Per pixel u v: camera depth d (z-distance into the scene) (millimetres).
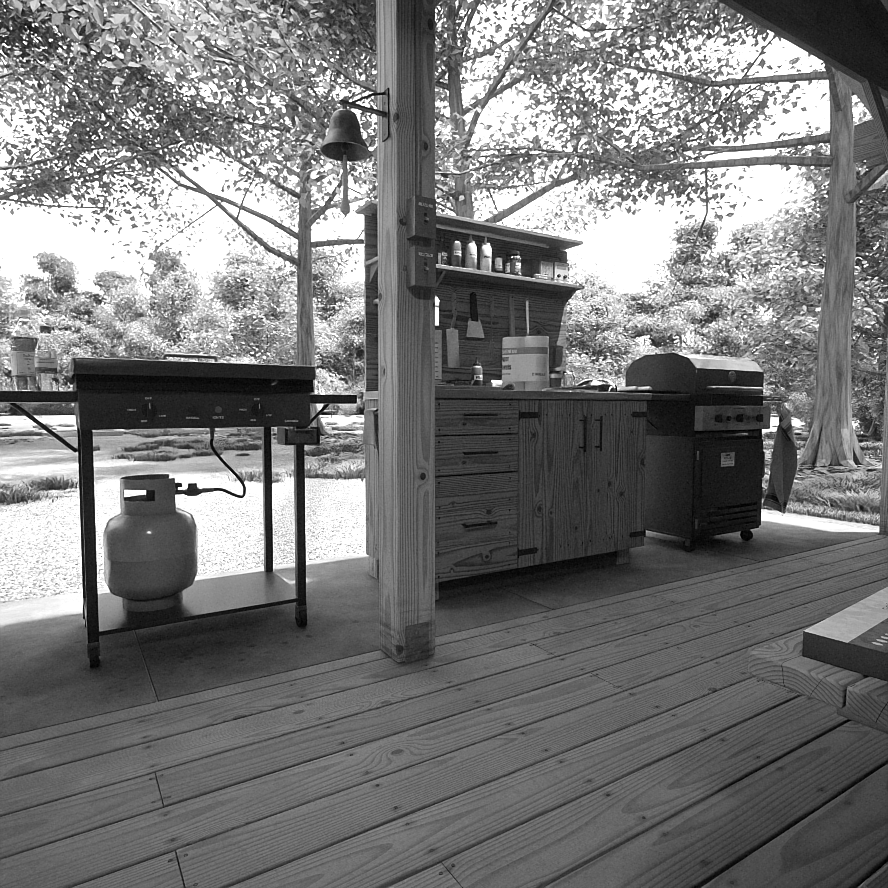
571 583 2887
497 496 2673
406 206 1910
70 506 5096
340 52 13378
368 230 2934
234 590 2385
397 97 1876
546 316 3550
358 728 1585
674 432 3529
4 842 1169
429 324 1976
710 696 1763
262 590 2386
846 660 912
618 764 1427
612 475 3048
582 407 2916
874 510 4703
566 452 2876
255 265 25654
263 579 2537
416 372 1959
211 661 1998
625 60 9887
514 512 2728
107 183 11587
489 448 2637
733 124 10512
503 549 2705
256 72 7125
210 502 5305
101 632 1951
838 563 3265
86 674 1900
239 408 2091
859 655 898
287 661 1999
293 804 1281
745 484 3675
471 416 2579
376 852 1144
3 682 1844
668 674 1911
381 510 2048
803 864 1116
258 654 2055
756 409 3640
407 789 1334
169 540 2116
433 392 1996
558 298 3600
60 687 1812
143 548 2075
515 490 2725
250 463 8951
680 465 3501
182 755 1461
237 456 10166
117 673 1908
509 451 2696
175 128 12857
